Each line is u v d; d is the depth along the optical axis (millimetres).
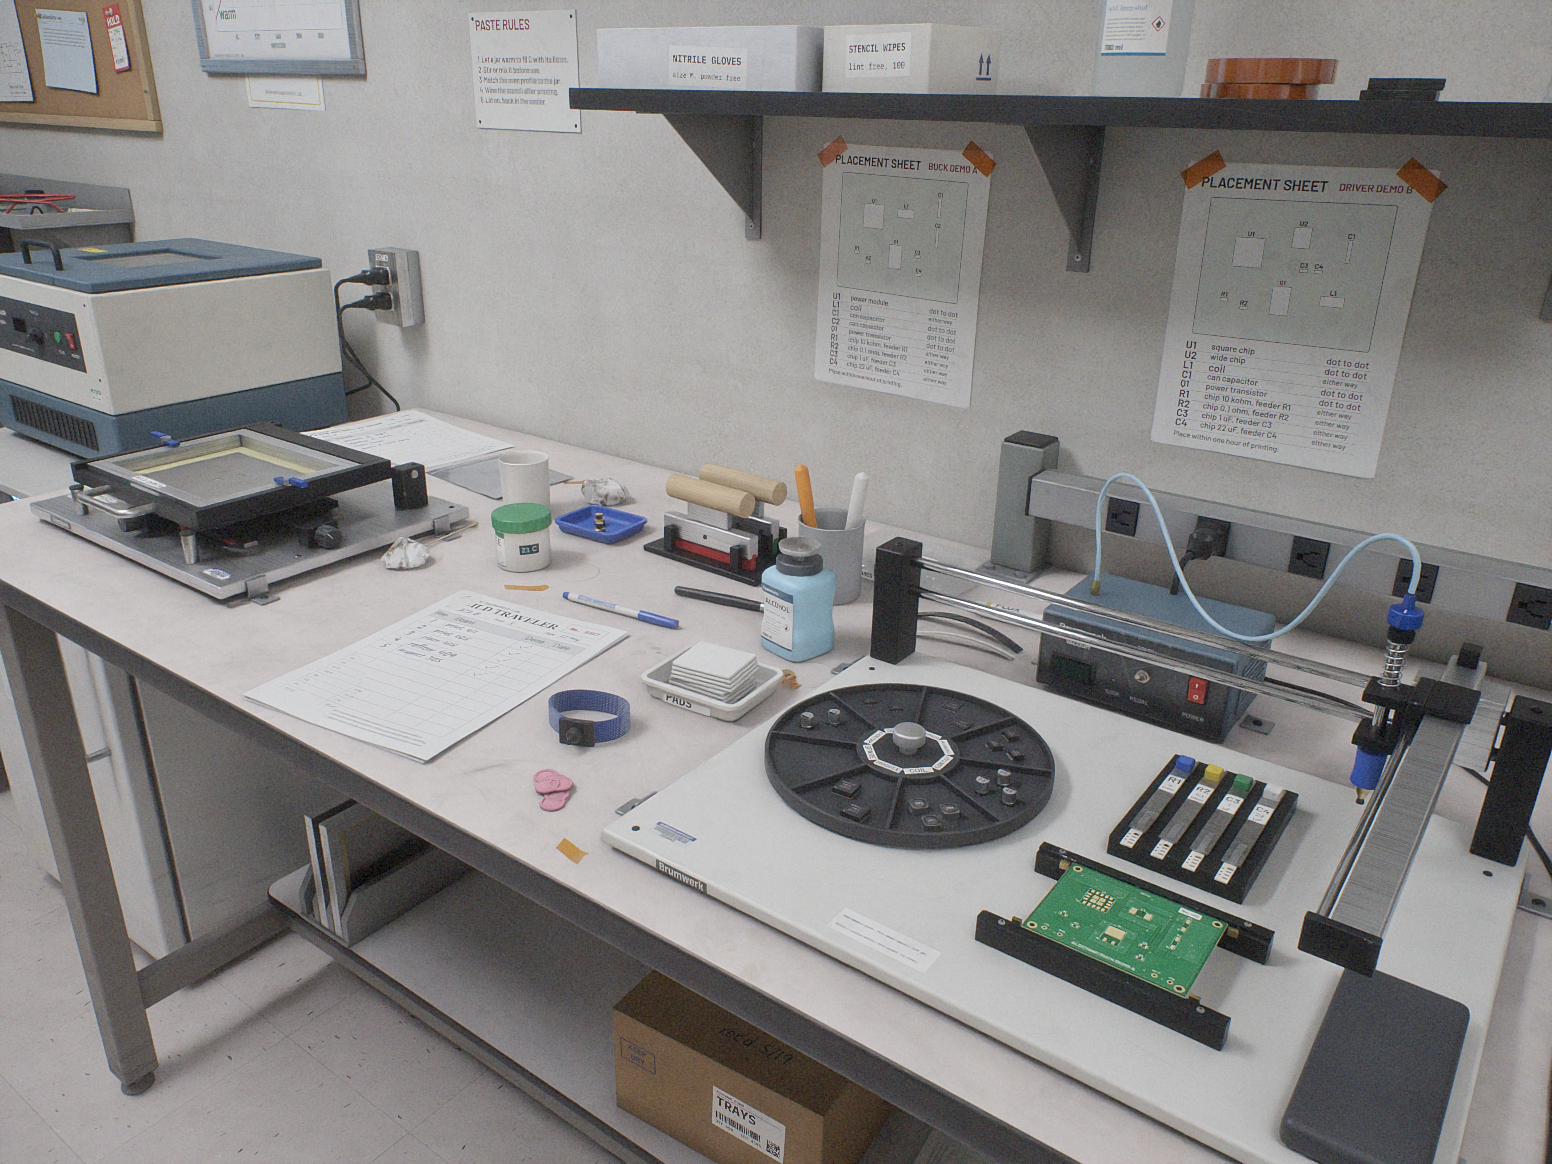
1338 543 1063
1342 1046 623
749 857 797
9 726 2018
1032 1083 642
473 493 1557
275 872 2026
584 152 1595
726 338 1544
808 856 799
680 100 1192
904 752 896
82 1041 1846
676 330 1592
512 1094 1761
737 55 1175
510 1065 1566
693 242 1529
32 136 2505
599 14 1509
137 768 1777
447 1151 1665
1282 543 1093
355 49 1792
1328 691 1074
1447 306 1045
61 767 1534
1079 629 1018
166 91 2152
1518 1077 653
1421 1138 569
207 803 1887
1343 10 1026
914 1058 657
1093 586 1060
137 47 2137
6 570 1288
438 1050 1838
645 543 1396
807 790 859
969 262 1304
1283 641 1171
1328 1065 611
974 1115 627
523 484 1437
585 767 933
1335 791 885
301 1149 1665
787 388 1509
